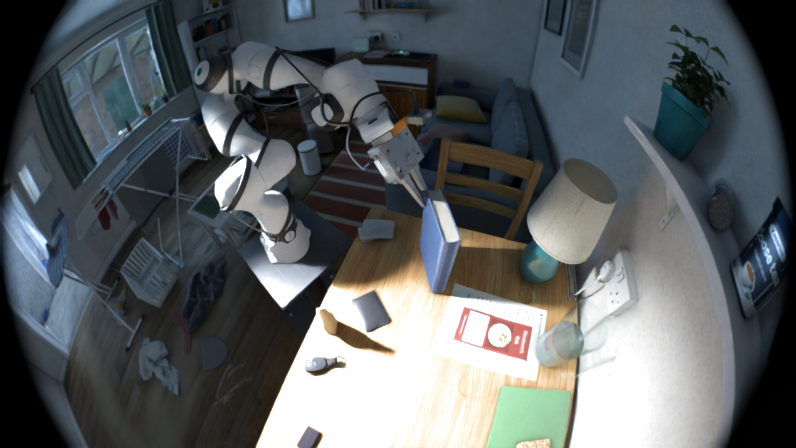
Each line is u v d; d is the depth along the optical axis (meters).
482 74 2.047
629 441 0.189
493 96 2.041
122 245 1.632
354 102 0.466
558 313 0.615
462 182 1.037
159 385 0.896
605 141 0.628
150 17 1.002
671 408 0.138
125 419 0.584
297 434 0.423
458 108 1.882
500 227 1.225
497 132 1.483
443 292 0.684
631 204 0.464
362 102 0.466
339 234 0.905
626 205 0.488
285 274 0.794
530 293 0.666
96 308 1.091
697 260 0.203
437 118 1.978
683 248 0.249
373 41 2.106
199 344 1.164
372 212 0.880
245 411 0.949
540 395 0.459
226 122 0.540
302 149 1.993
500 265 0.734
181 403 0.870
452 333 0.605
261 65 0.477
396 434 0.440
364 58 1.903
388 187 1.292
